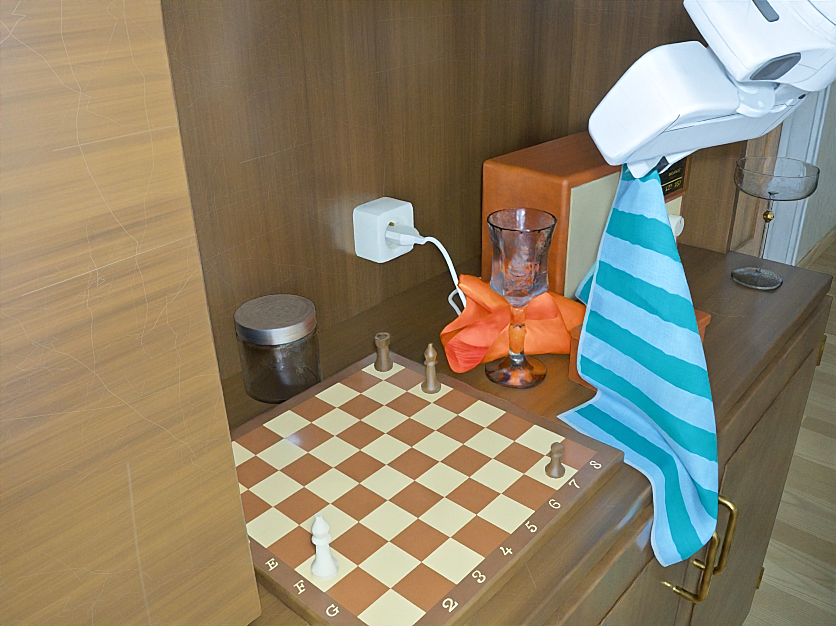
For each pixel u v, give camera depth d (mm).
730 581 1036
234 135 731
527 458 648
